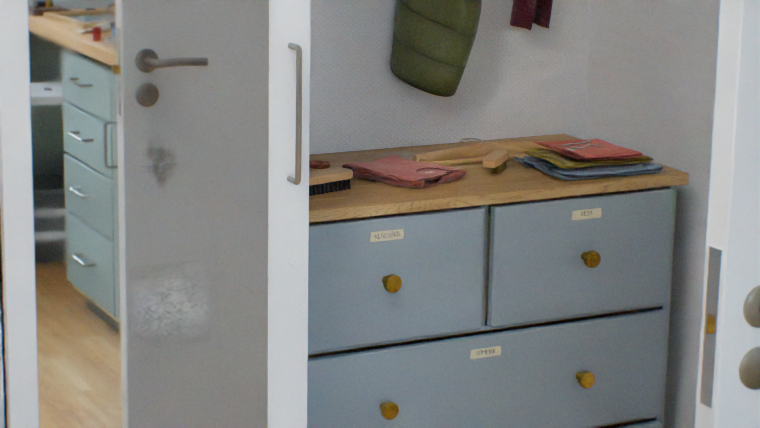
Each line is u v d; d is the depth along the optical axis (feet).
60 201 9.067
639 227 11.680
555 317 11.522
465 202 11.006
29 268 9.080
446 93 12.192
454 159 12.057
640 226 11.682
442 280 11.064
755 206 6.682
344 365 10.868
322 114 12.179
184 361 9.579
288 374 9.905
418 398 11.167
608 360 11.794
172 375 9.563
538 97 12.956
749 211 6.673
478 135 12.789
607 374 11.815
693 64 11.965
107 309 9.310
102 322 9.313
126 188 9.217
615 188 11.508
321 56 12.083
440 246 11.005
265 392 9.847
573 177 11.451
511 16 12.617
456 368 11.251
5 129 8.869
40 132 8.942
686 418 12.392
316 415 10.852
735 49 6.511
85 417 9.382
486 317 11.421
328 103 12.182
